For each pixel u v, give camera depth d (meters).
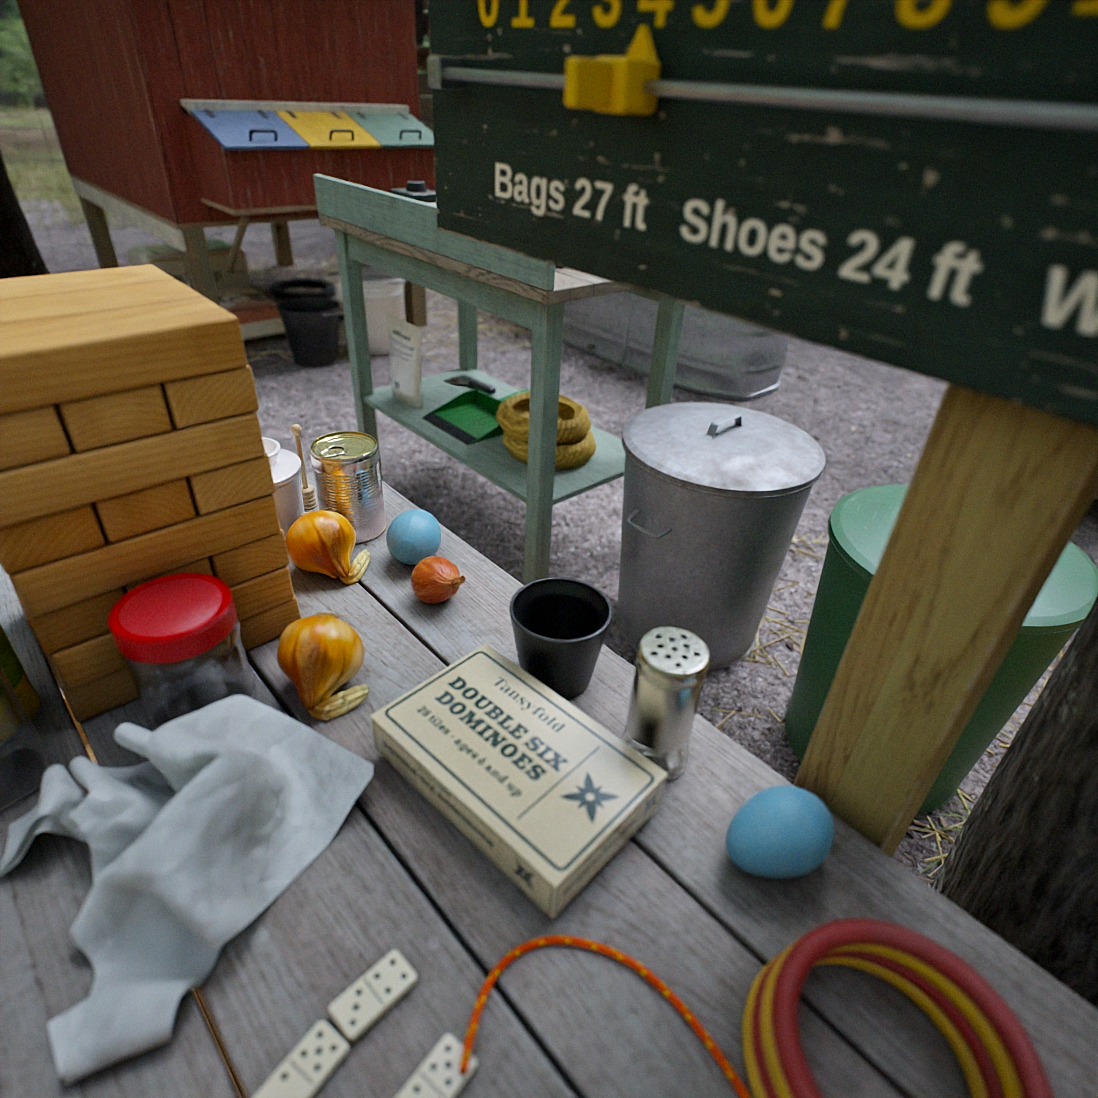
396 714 0.539
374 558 0.790
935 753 0.471
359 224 1.862
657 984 0.428
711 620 1.650
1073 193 0.299
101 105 3.136
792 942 0.458
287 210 2.879
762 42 0.371
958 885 0.686
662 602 1.661
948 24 0.310
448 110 0.572
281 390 3.111
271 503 0.600
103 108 3.130
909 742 0.481
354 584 0.748
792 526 1.562
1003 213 0.319
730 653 1.745
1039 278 0.318
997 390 0.346
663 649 0.511
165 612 0.525
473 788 0.487
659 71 0.414
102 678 0.570
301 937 0.445
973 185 0.324
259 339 3.658
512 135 0.529
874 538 1.259
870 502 1.371
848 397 3.405
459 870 0.487
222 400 0.535
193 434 0.529
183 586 0.551
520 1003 0.420
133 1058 0.386
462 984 0.427
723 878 0.493
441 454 2.675
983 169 0.319
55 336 0.458
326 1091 0.379
